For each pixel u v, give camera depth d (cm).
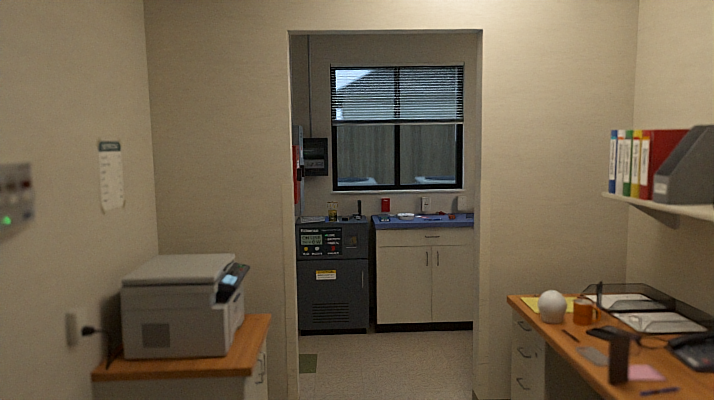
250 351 213.2
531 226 279.3
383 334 411.4
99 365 202.8
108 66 217.4
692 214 187.9
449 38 423.2
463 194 438.3
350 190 438.6
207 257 235.7
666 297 250.2
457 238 401.2
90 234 198.6
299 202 356.1
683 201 203.7
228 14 260.5
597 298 230.0
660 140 214.7
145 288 203.3
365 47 421.3
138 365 202.1
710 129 200.8
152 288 203.4
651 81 258.6
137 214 245.2
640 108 268.2
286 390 284.1
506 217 278.1
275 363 282.1
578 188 277.9
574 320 227.6
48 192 170.6
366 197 435.3
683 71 235.1
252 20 261.3
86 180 196.3
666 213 240.6
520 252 280.6
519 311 249.7
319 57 420.7
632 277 278.3
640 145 221.3
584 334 215.5
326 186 432.8
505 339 285.9
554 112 272.8
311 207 434.3
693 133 210.1
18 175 147.1
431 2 263.9
